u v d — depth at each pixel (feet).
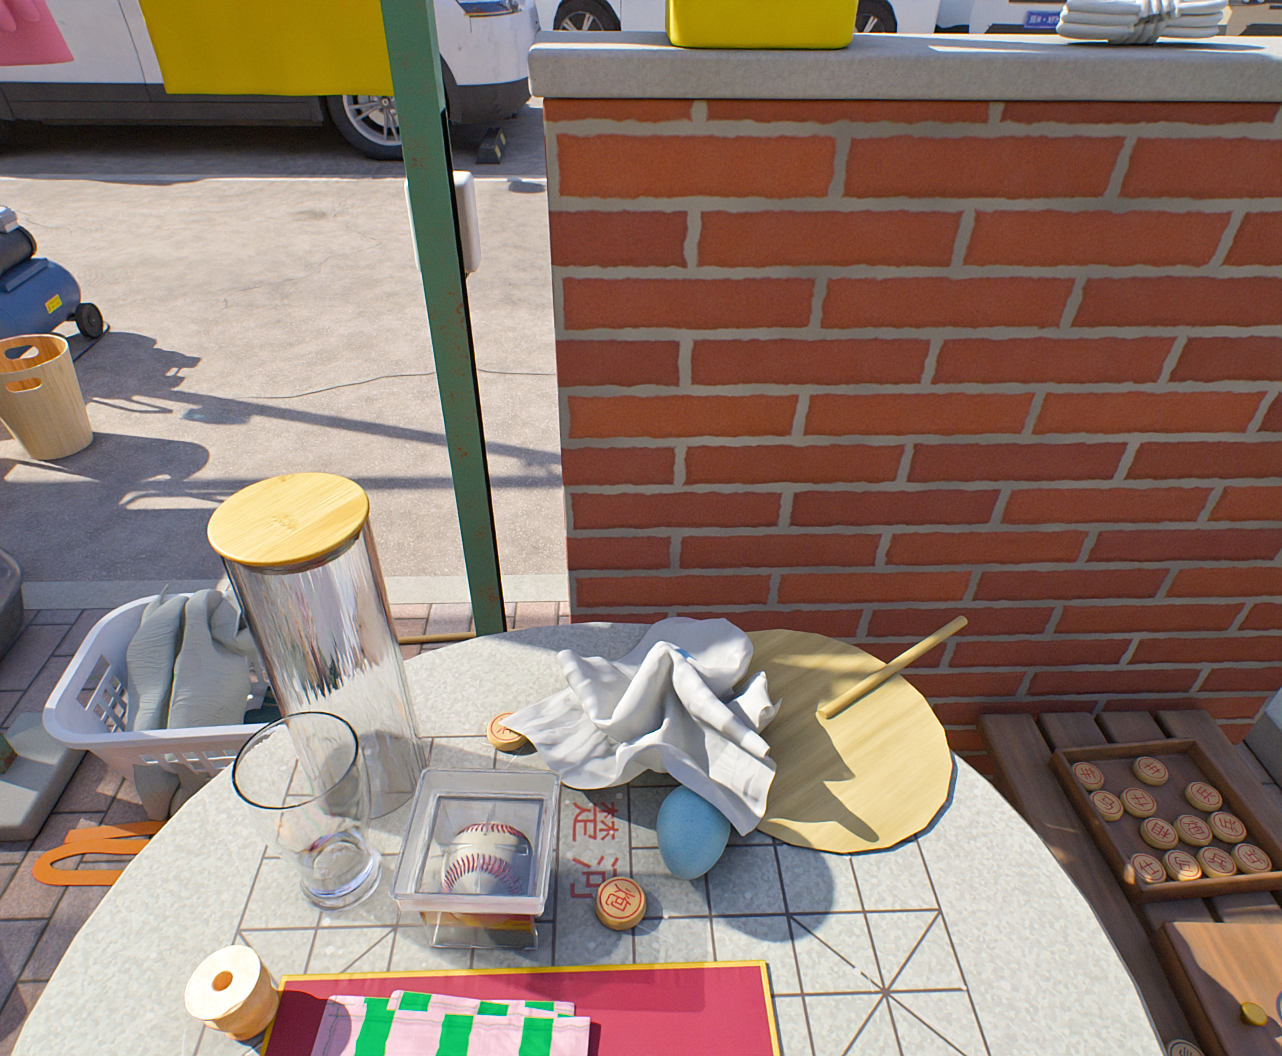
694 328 2.676
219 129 18.920
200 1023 1.905
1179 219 2.514
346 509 1.860
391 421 8.656
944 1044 1.889
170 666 5.004
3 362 7.894
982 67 2.223
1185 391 2.889
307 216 14.003
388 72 3.571
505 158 17.173
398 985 1.965
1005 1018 1.934
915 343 2.737
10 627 5.869
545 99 2.251
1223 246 2.571
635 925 2.097
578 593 3.375
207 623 5.060
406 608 6.412
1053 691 3.868
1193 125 2.349
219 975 1.832
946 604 3.490
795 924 2.104
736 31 2.177
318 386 9.243
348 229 13.495
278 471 7.892
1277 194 2.478
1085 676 3.810
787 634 2.904
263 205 14.457
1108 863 3.256
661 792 2.408
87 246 12.721
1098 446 3.019
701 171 2.377
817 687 2.710
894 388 2.839
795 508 3.145
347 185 15.485
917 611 3.510
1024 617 3.556
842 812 2.346
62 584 6.573
